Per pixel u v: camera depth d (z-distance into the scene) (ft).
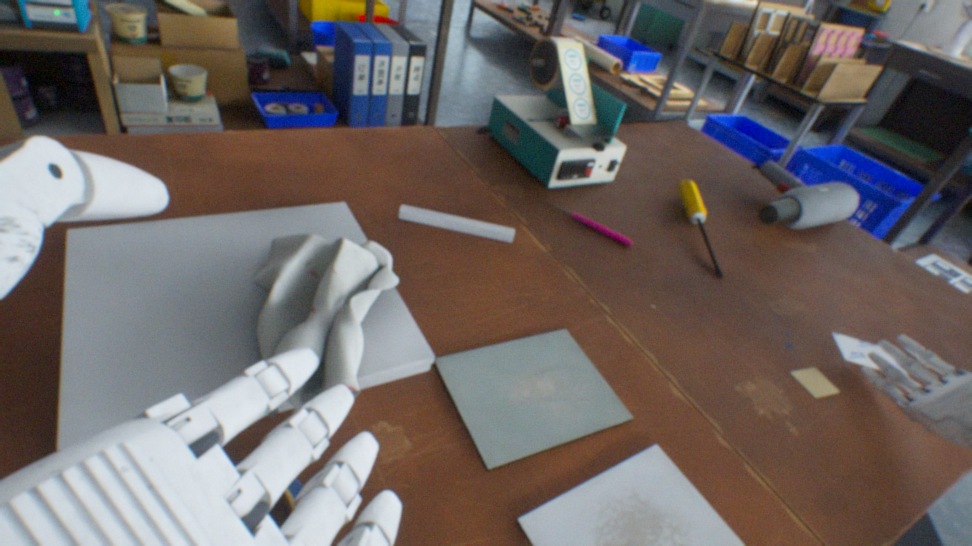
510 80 12.243
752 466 1.687
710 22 9.732
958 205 7.782
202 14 6.576
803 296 2.583
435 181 2.724
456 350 1.817
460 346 1.836
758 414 1.877
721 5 9.413
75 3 4.954
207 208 2.152
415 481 1.410
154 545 0.256
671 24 18.045
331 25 9.744
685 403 1.845
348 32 6.705
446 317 1.937
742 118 10.112
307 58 8.513
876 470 1.784
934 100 13.139
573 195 2.924
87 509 0.237
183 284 1.707
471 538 1.322
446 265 2.184
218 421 0.412
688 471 1.620
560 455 1.570
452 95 10.679
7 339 1.491
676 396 1.863
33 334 1.521
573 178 2.889
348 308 1.545
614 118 2.879
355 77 6.749
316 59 7.995
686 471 1.619
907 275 3.004
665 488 1.539
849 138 12.952
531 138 2.940
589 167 2.897
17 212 0.251
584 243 2.548
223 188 2.285
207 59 6.467
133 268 1.717
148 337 1.517
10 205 0.248
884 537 1.579
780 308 2.454
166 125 6.002
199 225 1.956
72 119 5.880
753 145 8.966
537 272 2.278
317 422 0.561
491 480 1.459
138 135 2.480
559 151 2.752
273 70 8.246
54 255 1.778
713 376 1.986
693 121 12.688
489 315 1.995
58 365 1.461
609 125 2.919
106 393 1.355
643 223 2.836
